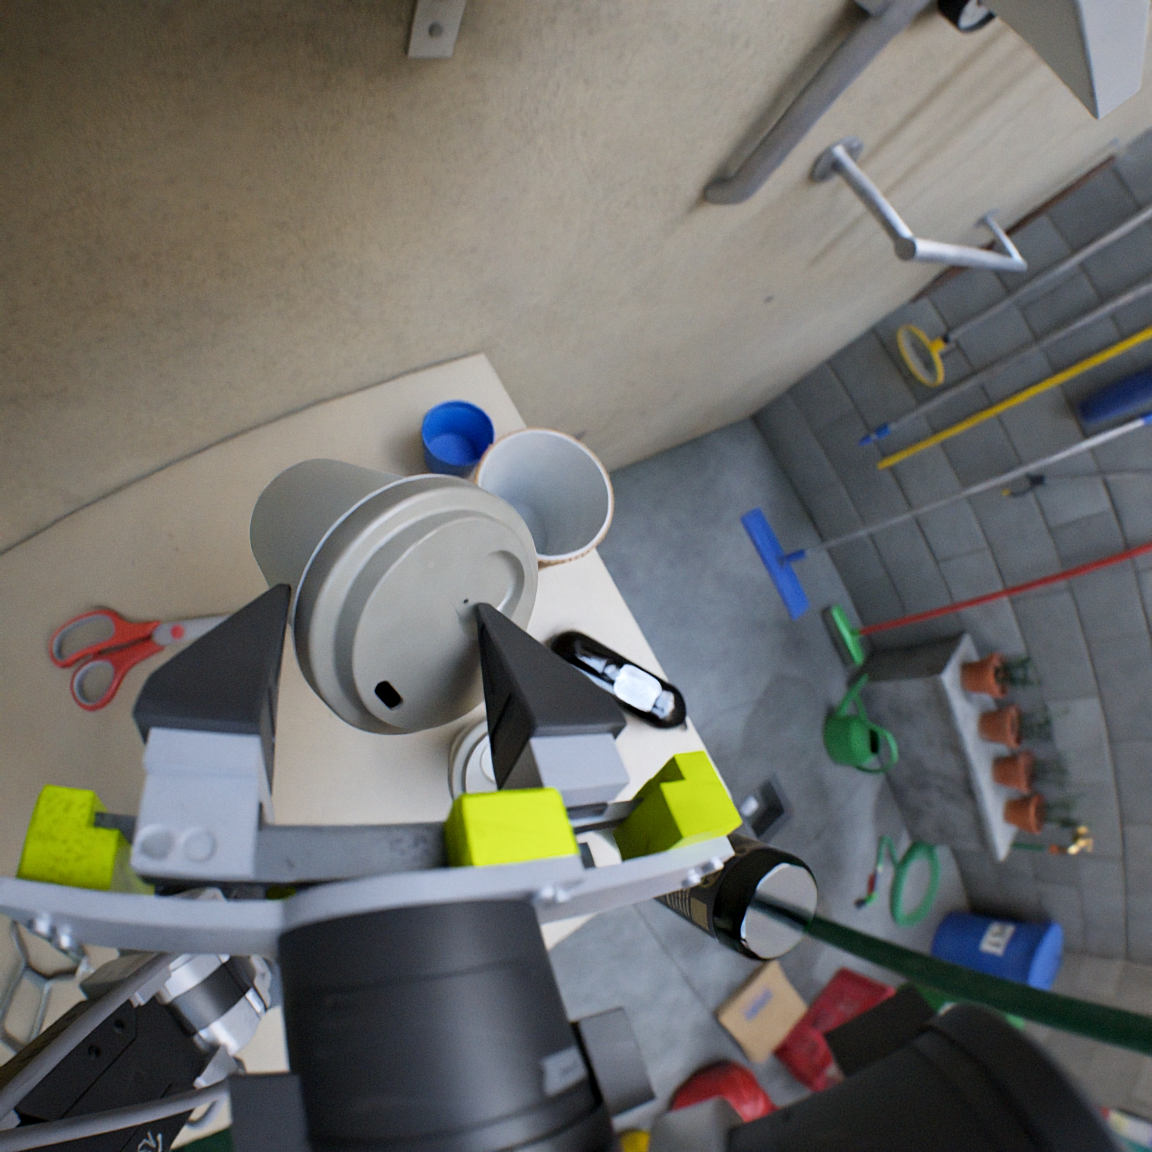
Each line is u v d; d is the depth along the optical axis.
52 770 0.244
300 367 0.346
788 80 0.263
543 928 0.363
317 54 0.136
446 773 0.371
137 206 0.149
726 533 1.678
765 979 1.290
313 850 0.078
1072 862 1.271
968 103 0.331
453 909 0.070
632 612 1.465
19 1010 0.164
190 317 0.233
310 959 0.059
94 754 0.264
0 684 0.238
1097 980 1.085
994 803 1.347
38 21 0.053
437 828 0.092
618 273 0.464
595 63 0.207
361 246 0.269
